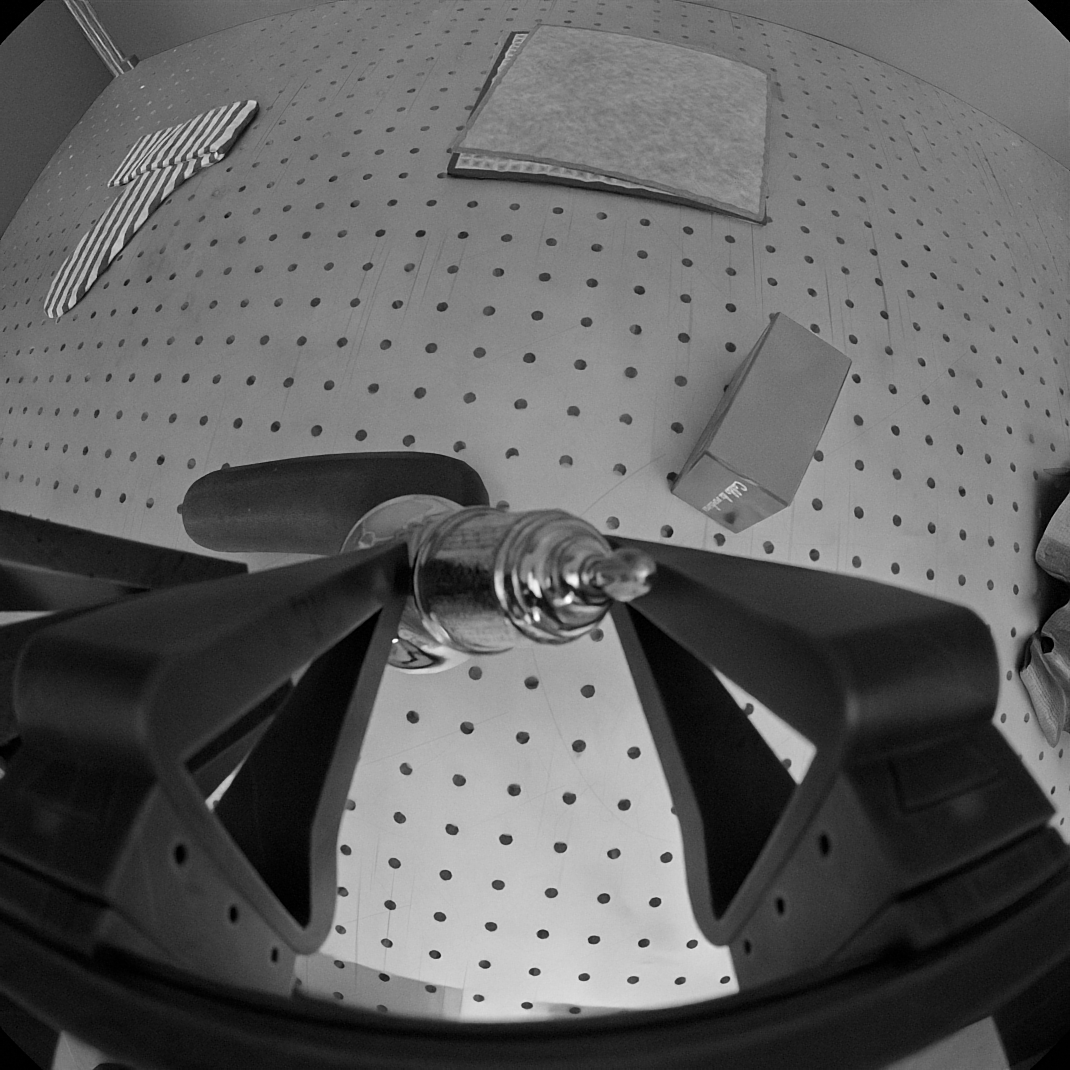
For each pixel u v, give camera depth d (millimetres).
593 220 277
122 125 330
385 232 280
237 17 340
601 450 254
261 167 297
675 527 247
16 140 271
